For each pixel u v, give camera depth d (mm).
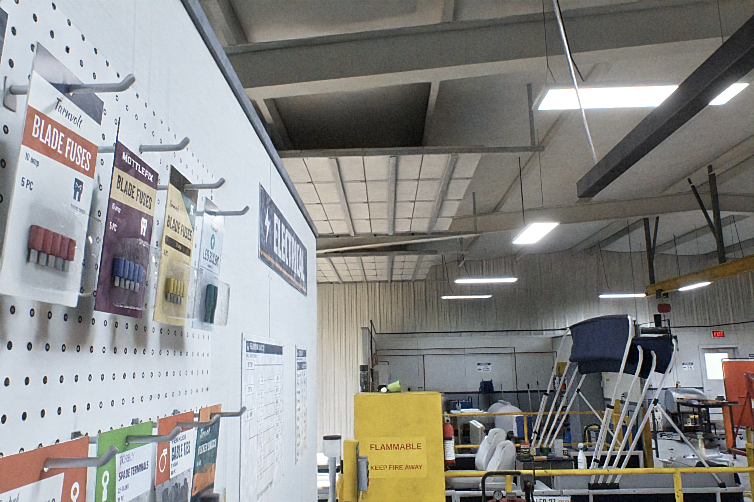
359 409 4240
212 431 810
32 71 411
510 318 16600
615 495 5923
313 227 2599
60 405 522
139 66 781
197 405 896
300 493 2087
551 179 9459
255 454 1383
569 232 14083
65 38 546
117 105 650
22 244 409
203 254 800
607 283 16714
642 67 5883
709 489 5903
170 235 678
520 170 8255
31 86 411
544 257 16864
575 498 5924
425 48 4523
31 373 481
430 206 8008
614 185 10349
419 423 4218
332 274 13862
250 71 4517
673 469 4605
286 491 1806
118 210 548
